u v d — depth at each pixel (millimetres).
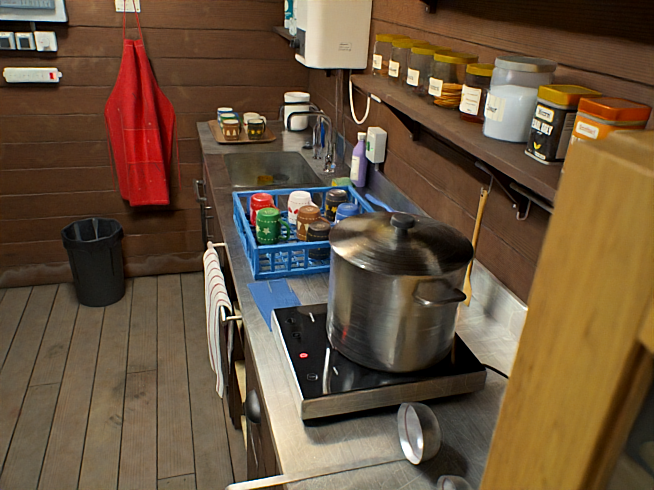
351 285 951
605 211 245
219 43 2660
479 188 1335
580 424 272
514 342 1208
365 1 1908
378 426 963
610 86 917
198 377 2369
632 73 871
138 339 2591
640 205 227
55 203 2796
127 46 2498
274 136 2549
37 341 2540
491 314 1301
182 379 2354
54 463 1929
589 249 257
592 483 272
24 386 2269
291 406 997
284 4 2659
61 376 2335
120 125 2662
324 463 884
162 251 3074
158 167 2695
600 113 762
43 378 2318
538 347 300
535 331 301
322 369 1001
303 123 2704
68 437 2038
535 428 308
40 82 2529
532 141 914
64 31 2462
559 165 882
